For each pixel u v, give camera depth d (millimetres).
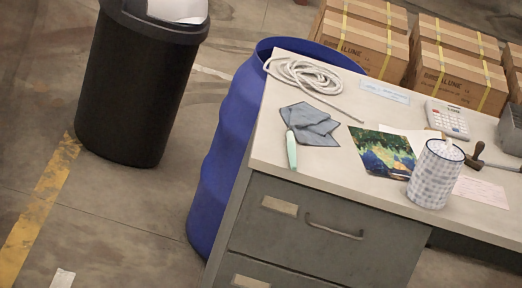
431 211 2395
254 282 2525
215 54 4605
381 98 2819
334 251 2471
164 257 3293
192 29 3451
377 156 2538
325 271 2496
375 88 2860
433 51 3912
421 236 2434
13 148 3555
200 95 4250
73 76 4083
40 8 4490
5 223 3208
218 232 3077
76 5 4615
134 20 3419
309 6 5385
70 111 3860
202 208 3322
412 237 2438
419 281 3589
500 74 3912
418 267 3659
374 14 4055
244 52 4706
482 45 4107
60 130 3733
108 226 3344
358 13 4015
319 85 2759
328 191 2385
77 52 4255
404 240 2443
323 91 2735
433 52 3904
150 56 3471
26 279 3022
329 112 2662
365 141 2586
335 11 4004
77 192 3450
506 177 2643
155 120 3586
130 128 3593
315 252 2477
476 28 5821
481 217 2438
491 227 2413
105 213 3397
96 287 3081
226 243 2529
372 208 2417
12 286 2981
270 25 5040
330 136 2554
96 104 3604
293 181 2414
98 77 3573
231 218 2649
